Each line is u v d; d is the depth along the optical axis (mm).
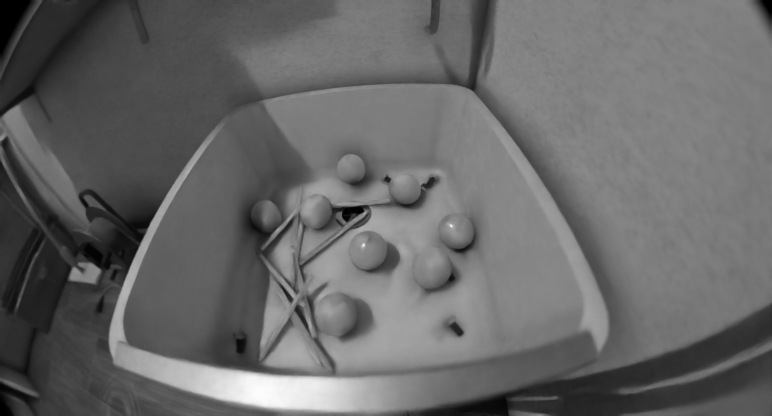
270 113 417
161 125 395
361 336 345
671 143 97
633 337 136
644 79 104
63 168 334
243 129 415
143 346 146
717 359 52
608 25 116
